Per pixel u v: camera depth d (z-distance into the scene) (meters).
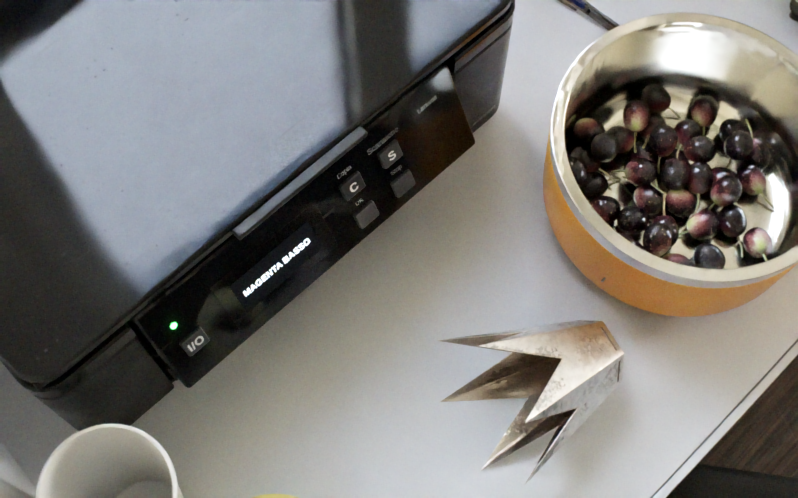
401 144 0.657
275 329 0.719
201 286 0.604
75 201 0.597
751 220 0.742
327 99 0.623
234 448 0.686
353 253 0.742
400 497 0.674
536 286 0.732
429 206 0.757
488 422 0.694
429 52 0.637
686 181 0.722
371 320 0.722
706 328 0.720
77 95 0.625
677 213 0.731
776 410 1.468
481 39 0.657
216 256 0.602
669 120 0.774
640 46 0.723
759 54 0.709
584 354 0.653
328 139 0.613
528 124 0.784
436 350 0.714
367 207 0.657
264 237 0.619
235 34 0.642
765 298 0.728
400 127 0.650
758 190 0.736
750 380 0.705
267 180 0.602
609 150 0.722
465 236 0.747
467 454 0.685
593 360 0.653
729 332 0.718
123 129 0.616
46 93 0.626
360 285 0.732
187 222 0.591
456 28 0.644
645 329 0.719
